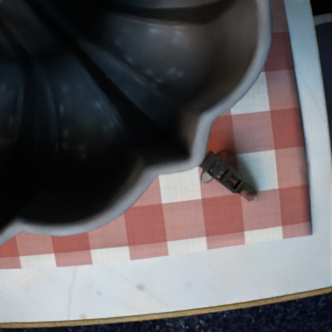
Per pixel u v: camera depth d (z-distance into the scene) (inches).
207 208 11.66
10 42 9.24
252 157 11.57
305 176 11.62
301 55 11.44
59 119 11.13
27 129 11.19
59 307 11.89
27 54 10.17
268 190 11.64
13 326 11.97
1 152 10.92
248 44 8.14
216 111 7.70
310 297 47.55
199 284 11.86
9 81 10.91
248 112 11.49
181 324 47.64
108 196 8.56
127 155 10.27
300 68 11.47
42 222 7.83
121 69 11.05
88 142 11.18
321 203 11.73
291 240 11.80
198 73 10.60
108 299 11.88
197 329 47.70
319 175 11.68
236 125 11.52
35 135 11.31
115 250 11.72
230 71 8.75
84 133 11.24
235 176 11.19
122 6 10.93
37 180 10.59
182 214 11.66
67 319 11.94
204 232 11.70
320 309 47.68
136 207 11.64
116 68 11.06
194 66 10.77
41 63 10.39
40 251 11.71
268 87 11.44
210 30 10.24
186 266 11.82
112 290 11.86
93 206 8.40
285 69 11.41
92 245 11.71
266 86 11.44
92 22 10.46
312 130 11.59
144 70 11.11
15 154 10.89
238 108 11.49
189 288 11.87
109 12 10.62
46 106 11.06
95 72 11.03
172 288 11.87
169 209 11.65
